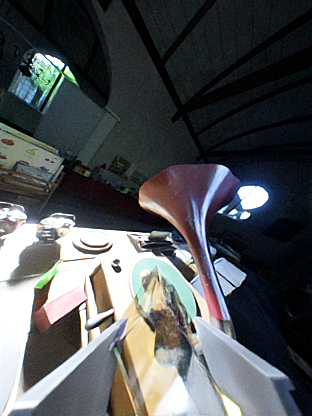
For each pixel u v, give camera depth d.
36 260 0.336
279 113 3.601
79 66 4.101
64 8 3.116
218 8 2.133
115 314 0.216
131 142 3.538
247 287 2.451
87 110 2.559
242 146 5.209
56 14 3.212
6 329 0.189
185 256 0.901
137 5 2.090
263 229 4.820
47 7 3.076
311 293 1.805
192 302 0.324
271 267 3.952
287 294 2.142
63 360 0.198
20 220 0.336
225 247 2.328
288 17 2.100
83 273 0.367
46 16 3.195
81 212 2.079
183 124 4.094
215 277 0.197
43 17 3.245
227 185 0.300
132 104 2.974
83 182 2.640
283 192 4.896
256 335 1.259
